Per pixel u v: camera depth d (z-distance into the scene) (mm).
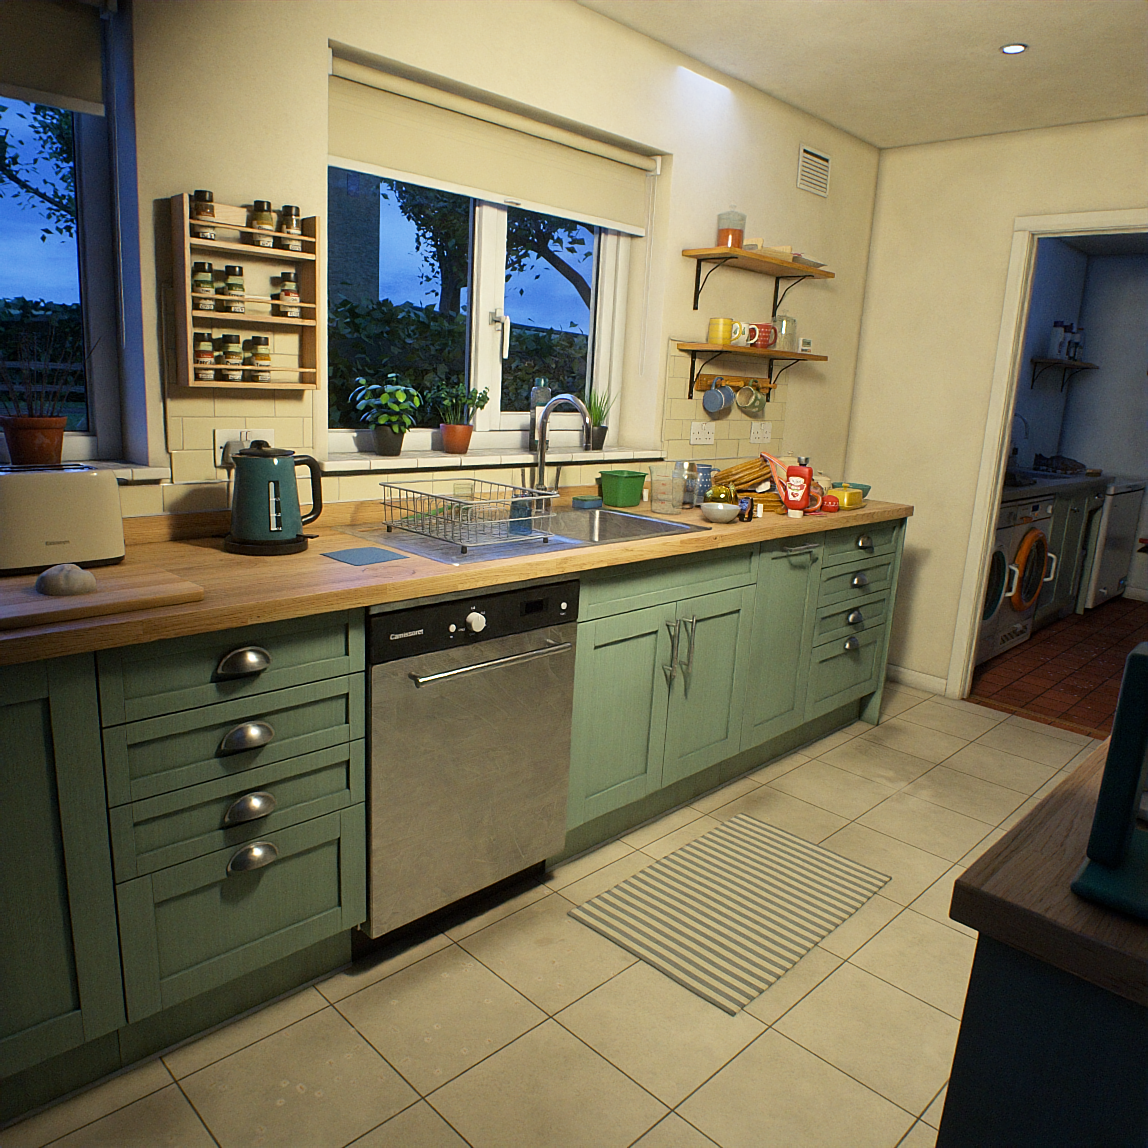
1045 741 3463
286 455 1898
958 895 751
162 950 1559
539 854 2219
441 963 1979
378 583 1690
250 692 1579
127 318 1924
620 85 2693
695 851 2509
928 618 3964
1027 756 3307
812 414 3866
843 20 2516
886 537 3326
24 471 1597
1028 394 5770
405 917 1937
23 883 1368
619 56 2666
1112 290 6059
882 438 4018
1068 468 5341
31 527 1595
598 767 2350
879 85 3037
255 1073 1631
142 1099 1553
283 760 1657
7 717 1307
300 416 2155
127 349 1946
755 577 2705
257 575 1702
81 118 1847
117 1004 1509
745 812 2767
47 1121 1489
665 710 2504
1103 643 4955
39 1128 1474
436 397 2615
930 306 3786
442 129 2378
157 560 1783
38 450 1752
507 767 2074
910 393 3898
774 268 3232
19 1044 1400
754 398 3335
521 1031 1782
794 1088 1665
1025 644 4853
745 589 2678
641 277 3083
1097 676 4337
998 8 2359
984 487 3701
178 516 1980
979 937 752
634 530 2696
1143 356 5975
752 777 3019
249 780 1611
